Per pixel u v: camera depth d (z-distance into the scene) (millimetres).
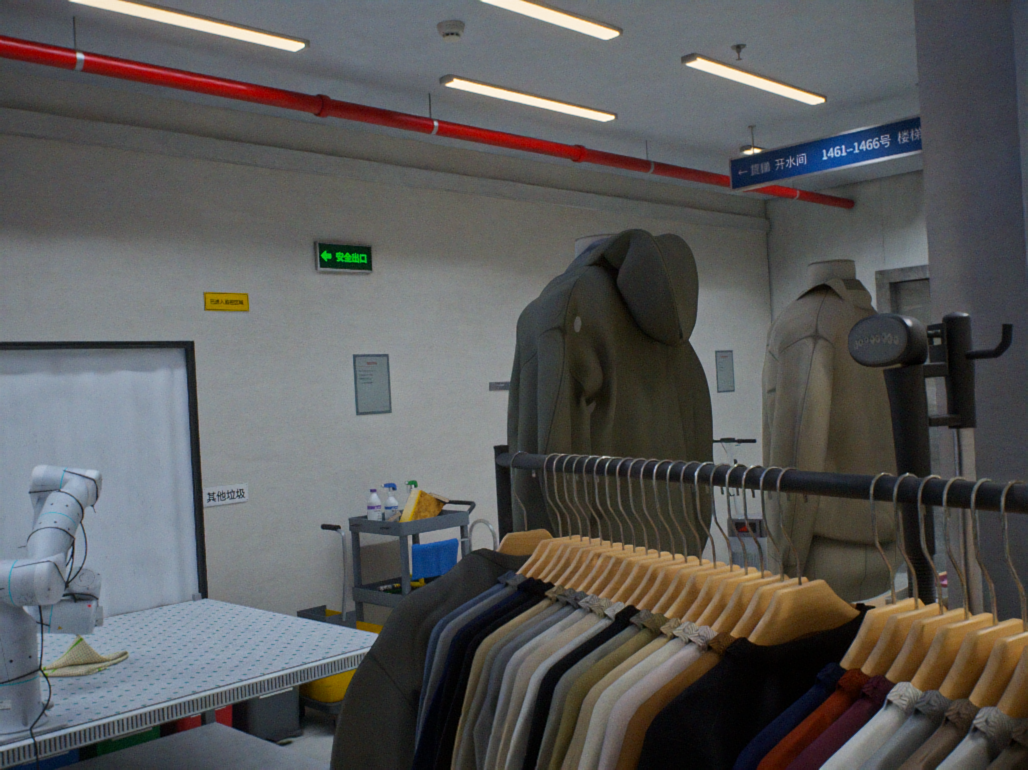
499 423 6234
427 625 1529
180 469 4277
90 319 4504
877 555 2235
